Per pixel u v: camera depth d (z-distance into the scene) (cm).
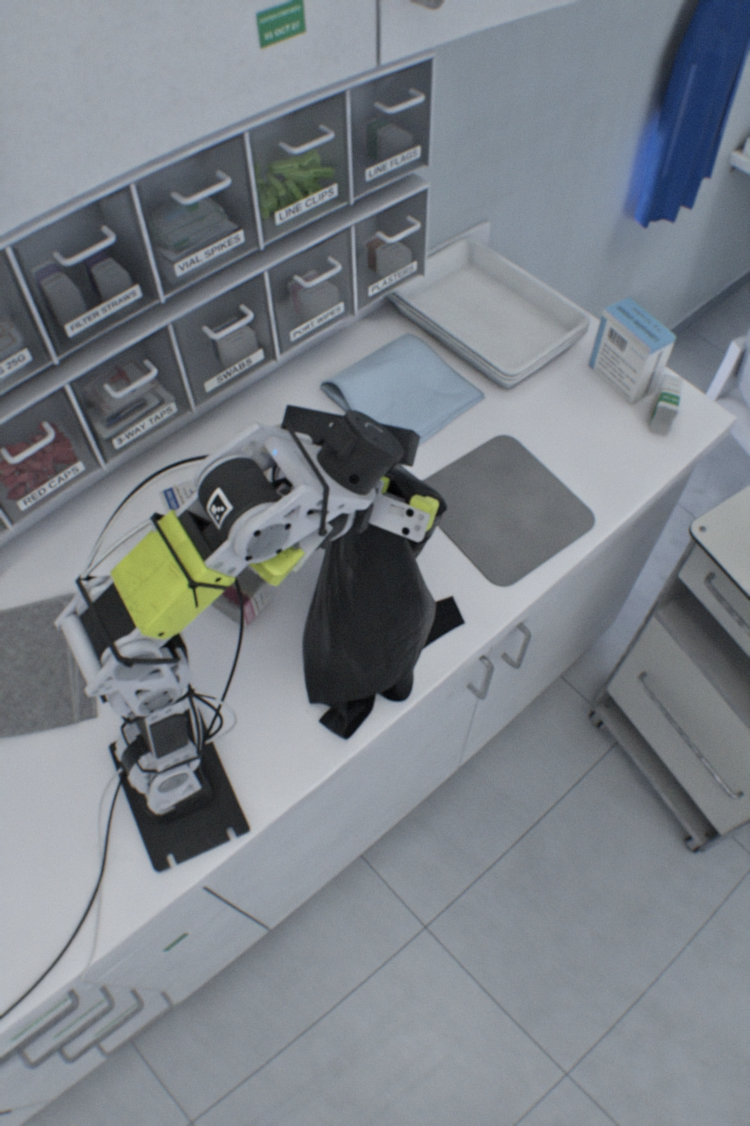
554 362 133.8
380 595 89.0
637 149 166.9
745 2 141.0
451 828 178.2
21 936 83.9
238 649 78.4
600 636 193.0
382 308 141.1
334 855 146.3
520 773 185.3
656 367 123.4
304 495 56.8
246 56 54.5
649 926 164.9
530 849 175.3
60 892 87.0
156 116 53.1
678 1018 153.4
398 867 173.4
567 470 121.1
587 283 194.4
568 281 186.8
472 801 181.7
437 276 142.0
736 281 274.4
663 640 143.0
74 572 111.3
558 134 143.5
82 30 44.6
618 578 157.8
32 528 115.5
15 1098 114.2
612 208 177.4
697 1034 151.2
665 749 160.8
